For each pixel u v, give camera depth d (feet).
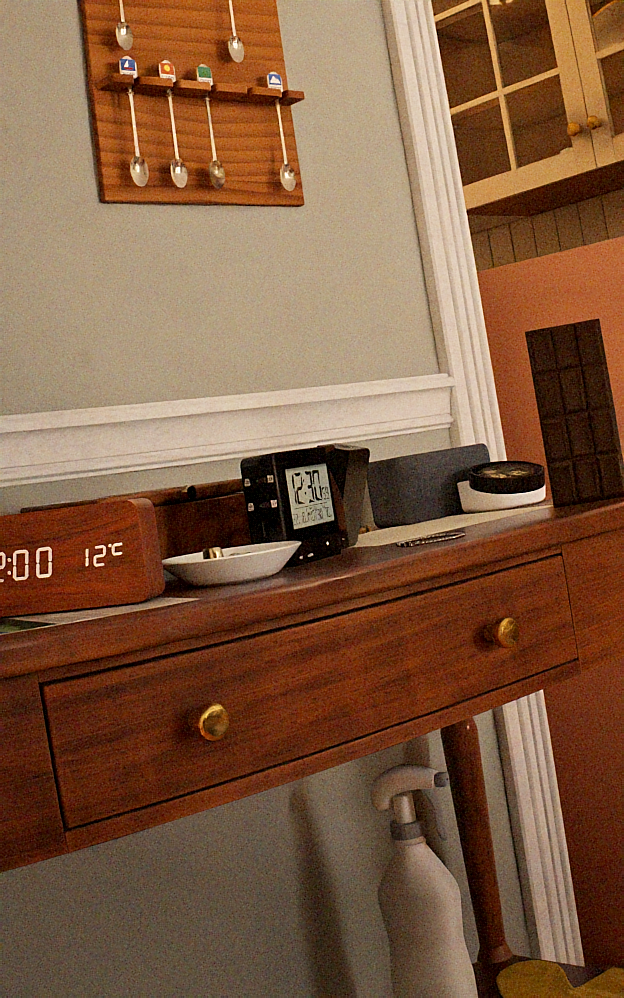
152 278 4.508
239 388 4.656
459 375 5.364
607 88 11.070
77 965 3.644
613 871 6.068
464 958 4.021
